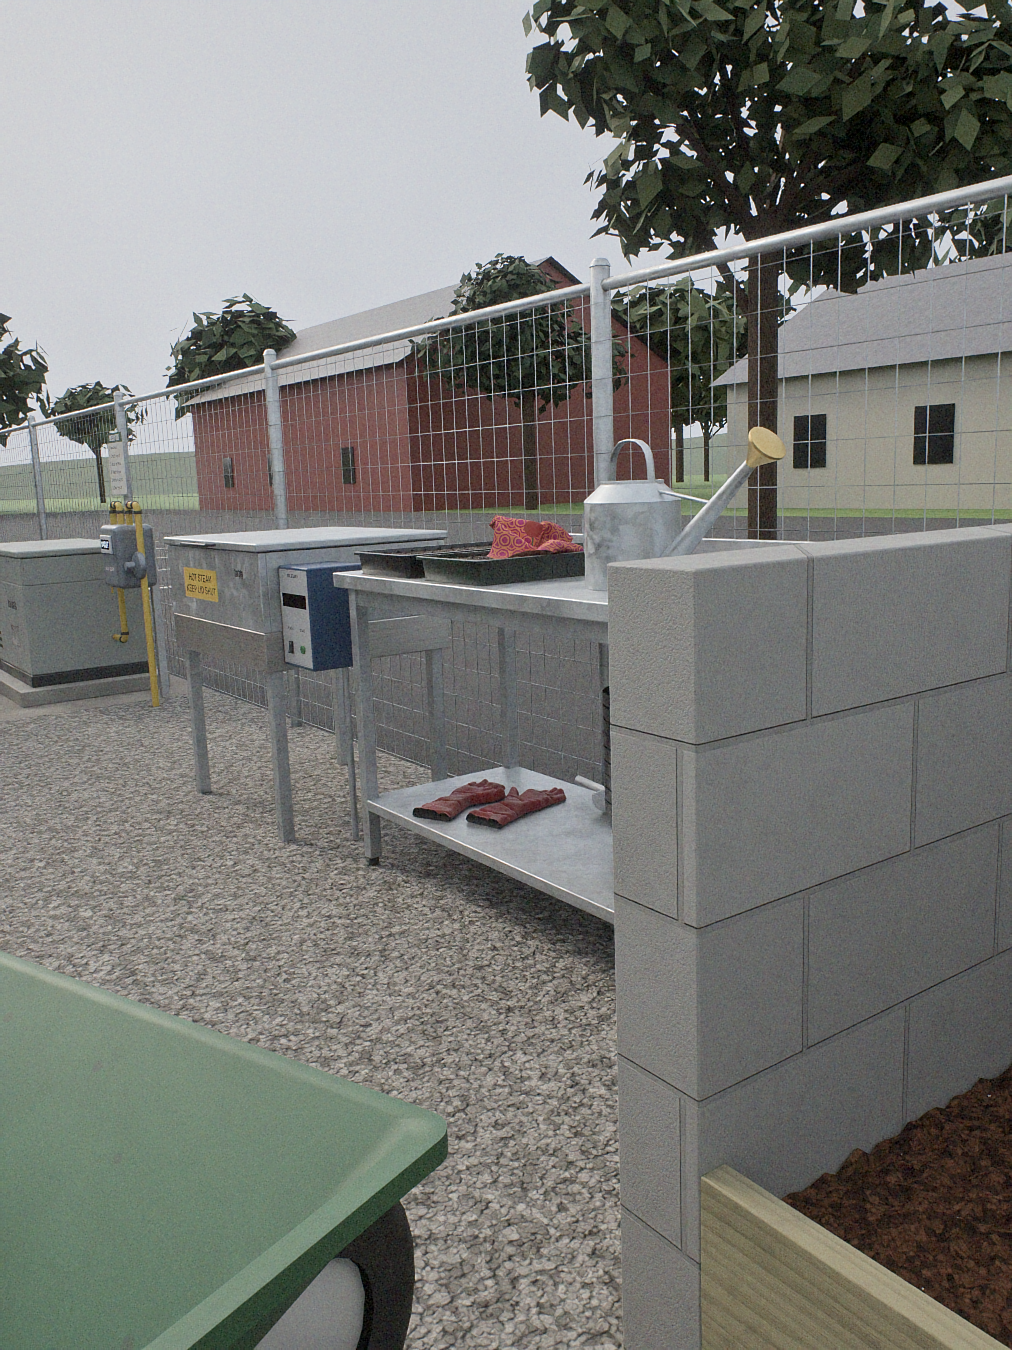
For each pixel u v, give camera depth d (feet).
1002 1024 5.211
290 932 9.008
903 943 4.644
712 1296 4.089
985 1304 3.790
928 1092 4.904
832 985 4.389
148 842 11.428
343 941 8.794
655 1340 4.414
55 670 19.439
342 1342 3.962
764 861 4.051
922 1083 4.866
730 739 3.862
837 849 4.298
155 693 18.487
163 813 12.426
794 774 4.089
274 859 10.771
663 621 3.819
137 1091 3.156
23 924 9.380
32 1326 2.809
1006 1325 3.712
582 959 8.311
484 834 9.238
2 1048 3.488
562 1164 5.857
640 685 3.961
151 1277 2.760
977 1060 5.118
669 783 3.905
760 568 3.843
